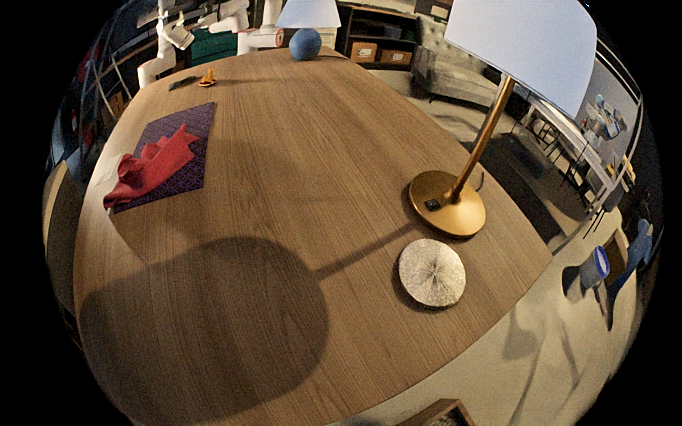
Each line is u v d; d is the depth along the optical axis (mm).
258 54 882
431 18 2788
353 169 440
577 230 1037
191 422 129
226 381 192
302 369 224
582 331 887
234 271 286
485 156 1933
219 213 338
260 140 461
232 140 452
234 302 260
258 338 238
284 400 194
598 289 1133
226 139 452
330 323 267
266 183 390
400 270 315
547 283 1159
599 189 1296
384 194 412
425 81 2268
